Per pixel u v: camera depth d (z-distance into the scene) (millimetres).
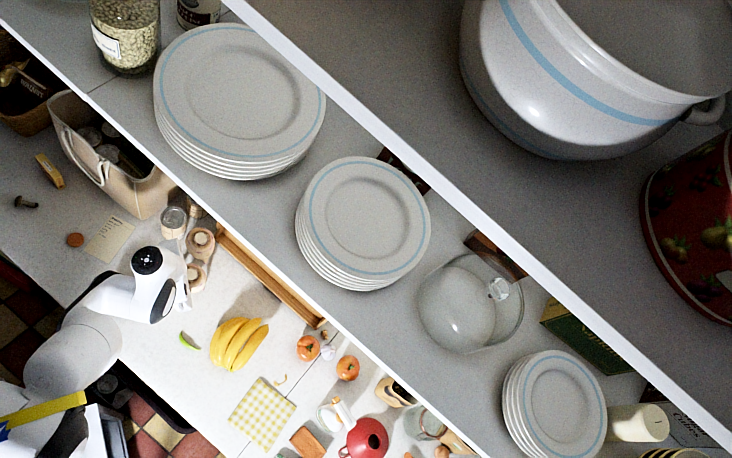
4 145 1470
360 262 724
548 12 330
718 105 391
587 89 346
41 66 1527
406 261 749
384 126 394
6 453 708
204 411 1372
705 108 564
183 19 848
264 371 1470
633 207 456
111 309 1081
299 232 750
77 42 787
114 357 884
